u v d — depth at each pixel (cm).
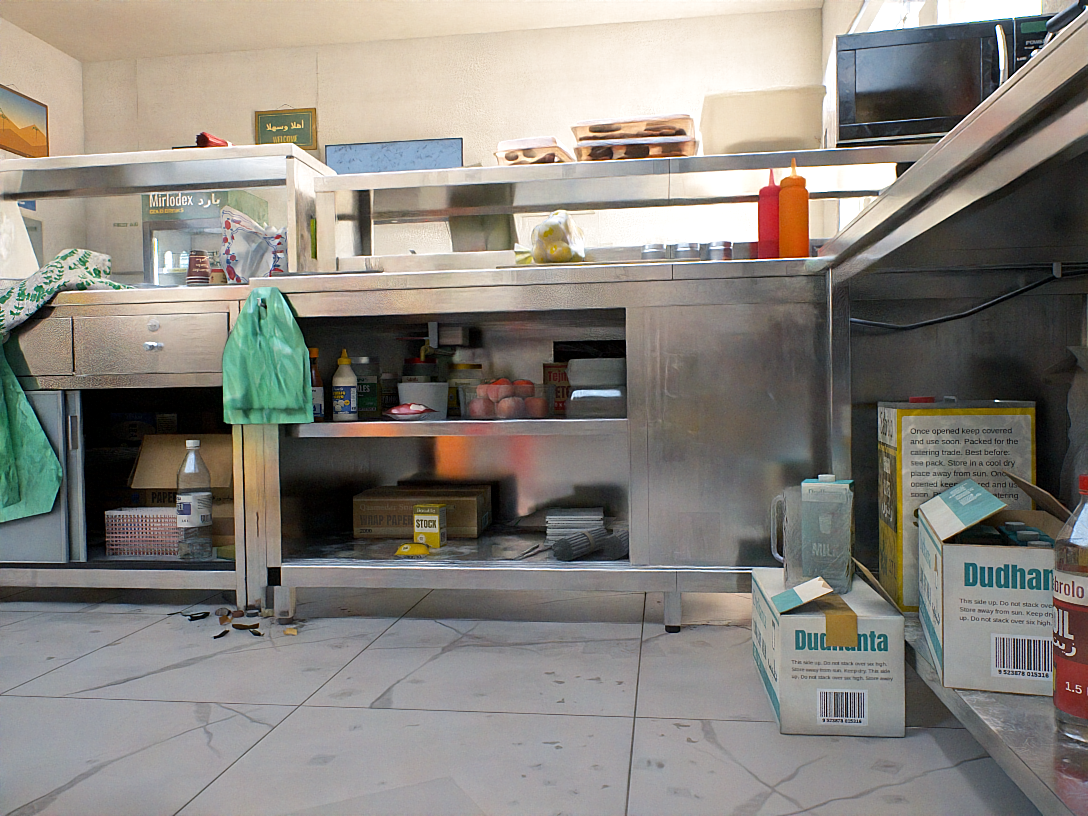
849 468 178.7
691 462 196.8
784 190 209.8
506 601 233.2
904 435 154.3
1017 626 114.9
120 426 288.5
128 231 618.2
